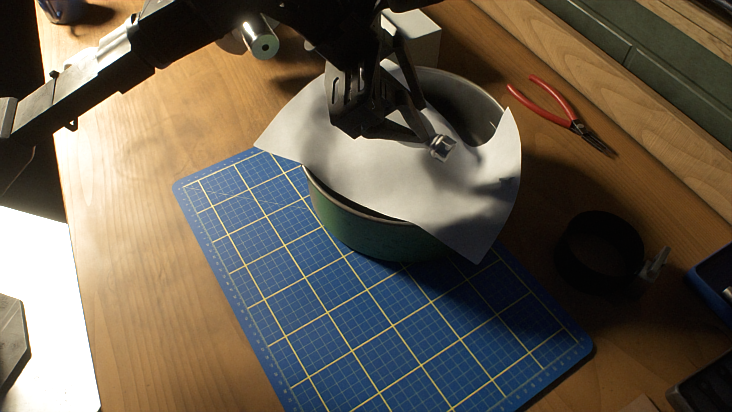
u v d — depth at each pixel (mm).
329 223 553
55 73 394
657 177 631
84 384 614
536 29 762
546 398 464
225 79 752
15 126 384
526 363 482
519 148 532
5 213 779
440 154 481
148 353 492
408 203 499
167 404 461
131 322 512
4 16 2503
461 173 547
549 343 494
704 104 584
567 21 733
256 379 476
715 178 579
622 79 650
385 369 479
